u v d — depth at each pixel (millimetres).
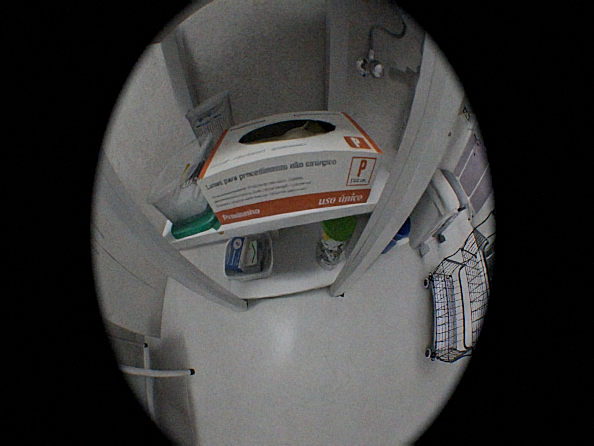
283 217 167
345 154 116
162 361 342
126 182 242
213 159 129
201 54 143
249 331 489
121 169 190
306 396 351
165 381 285
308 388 368
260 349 453
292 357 435
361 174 134
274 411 321
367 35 143
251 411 315
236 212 156
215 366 402
